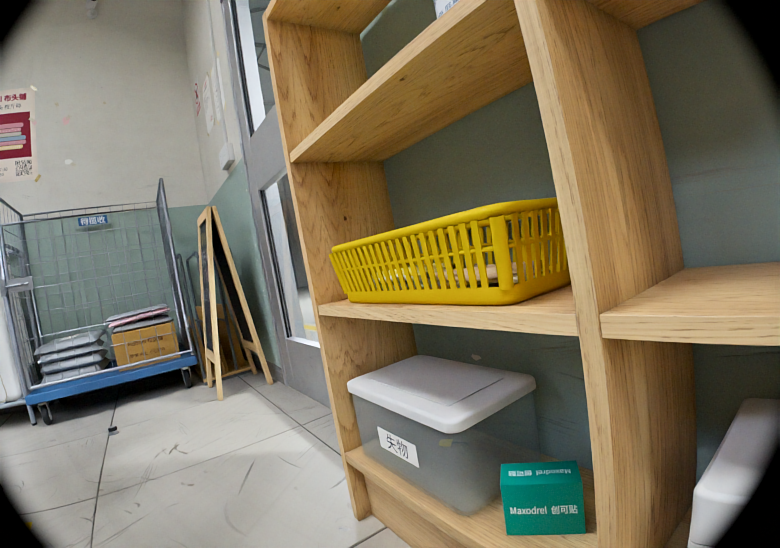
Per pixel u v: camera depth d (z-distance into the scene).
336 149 0.652
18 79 1.906
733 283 0.267
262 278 1.711
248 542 0.675
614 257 0.287
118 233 2.201
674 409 0.343
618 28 0.343
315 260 0.695
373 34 0.766
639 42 0.380
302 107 0.704
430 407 0.503
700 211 0.364
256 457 1.035
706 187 0.355
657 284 0.326
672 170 0.380
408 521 0.600
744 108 0.310
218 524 0.742
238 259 2.032
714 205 0.352
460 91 0.489
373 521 0.693
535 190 0.527
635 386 0.295
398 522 0.629
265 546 0.659
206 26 1.923
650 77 0.379
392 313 0.489
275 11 0.657
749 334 0.188
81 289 2.047
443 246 0.406
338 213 0.728
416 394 0.555
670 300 0.262
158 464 1.058
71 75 2.083
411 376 0.639
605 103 0.304
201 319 2.277
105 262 2.152
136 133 2.286
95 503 0.857
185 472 0.993
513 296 0.362
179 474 0.985
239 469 0.977
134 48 2.293
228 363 2.200
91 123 2.144
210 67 1.948
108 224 2.174
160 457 1.106
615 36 0.336
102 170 2.170
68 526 0.744
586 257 0.267
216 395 1.694
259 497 0.830
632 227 0.310
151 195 2.318
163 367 1.788
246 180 1.660
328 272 0.707
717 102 0.330
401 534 0.628
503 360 0.626
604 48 0.317
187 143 2.456
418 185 0.731
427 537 0.559
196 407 1.560
